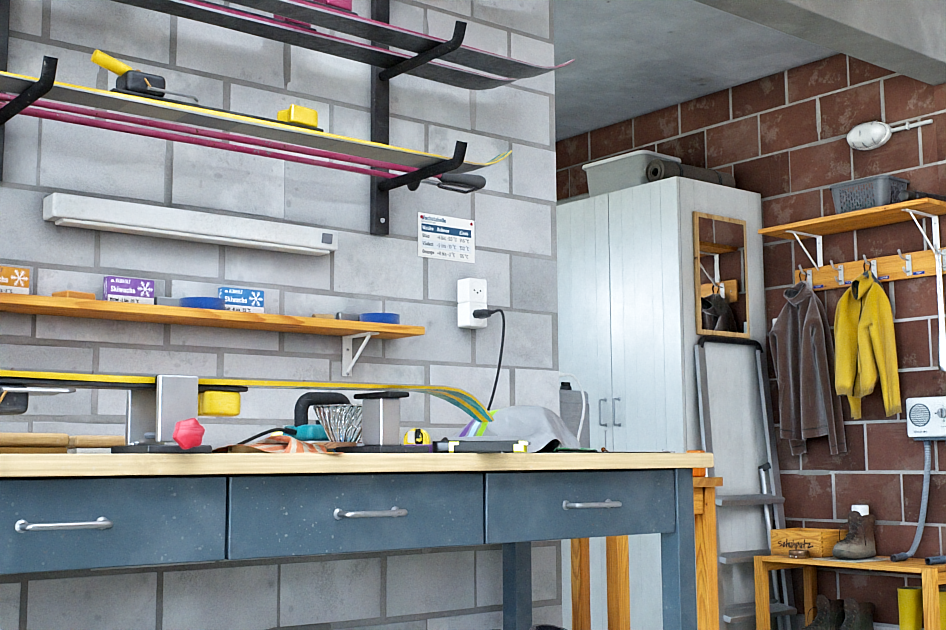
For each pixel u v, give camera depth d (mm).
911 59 4348
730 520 4940
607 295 5206
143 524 1684
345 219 2653
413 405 2721
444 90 2869
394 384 1969
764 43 4890
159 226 2308
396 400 1992
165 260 2374
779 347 4935
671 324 4902
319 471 1834
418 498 1987
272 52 2576
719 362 4994
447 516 2021
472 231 2880
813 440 4984
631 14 4563
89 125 2238
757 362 5126
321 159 2629
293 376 2532
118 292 2256
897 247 4738
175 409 1709
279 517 1821
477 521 2061
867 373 4560
